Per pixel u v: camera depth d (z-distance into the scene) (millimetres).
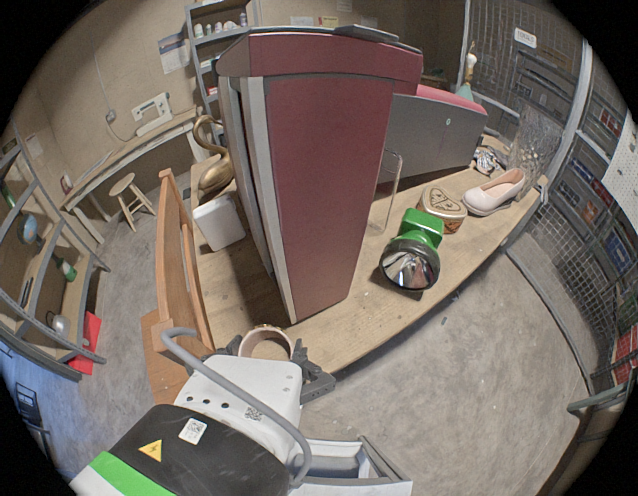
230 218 354
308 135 109
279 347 280
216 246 378
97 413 563
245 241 400
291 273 199
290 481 75
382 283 334
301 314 281
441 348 924
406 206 442
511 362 787
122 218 1763
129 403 698
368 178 157
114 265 1344
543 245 1269
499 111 1909
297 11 1243
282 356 272
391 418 747
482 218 418
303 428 745
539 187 534
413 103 288
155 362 519
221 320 305
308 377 199
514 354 810
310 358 270
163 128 1234
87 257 1031
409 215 313
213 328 296
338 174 141
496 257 1233
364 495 215
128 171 1660
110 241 1547
